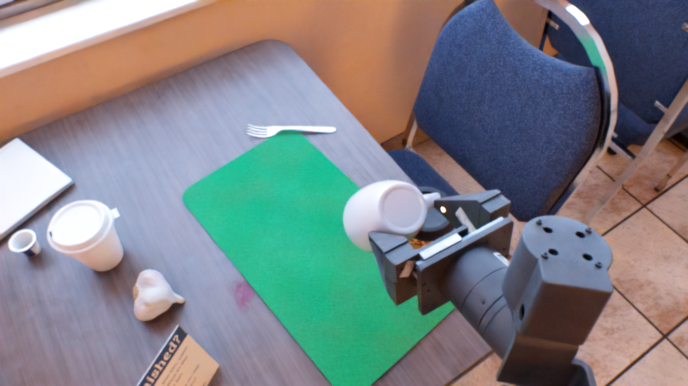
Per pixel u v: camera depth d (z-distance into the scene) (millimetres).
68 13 885
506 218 442
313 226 770
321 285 714
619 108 1318
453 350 665
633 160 1292
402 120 1676
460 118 1056
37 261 736
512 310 363
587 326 326
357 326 680
